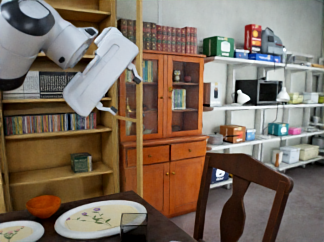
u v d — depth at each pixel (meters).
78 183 2.353
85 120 2.061
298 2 3.588
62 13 1.920
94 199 1.083
